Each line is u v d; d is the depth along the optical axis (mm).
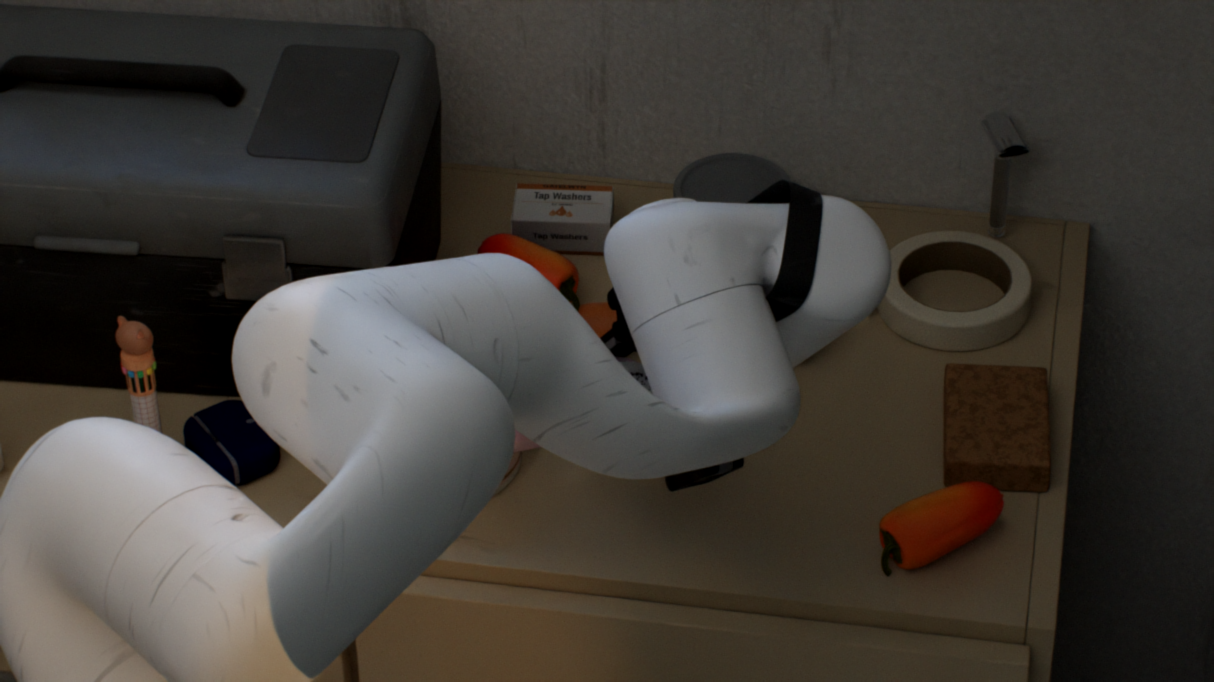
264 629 1284
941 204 2153
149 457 1342
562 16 2107
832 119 2122
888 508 1905
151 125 1936
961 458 1904
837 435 1961
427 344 1345
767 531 1889
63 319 1967
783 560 1869
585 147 2177
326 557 1293
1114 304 2183
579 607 1858
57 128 1934
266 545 1292
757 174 2082
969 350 2025
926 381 2002
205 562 1292
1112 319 2192
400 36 2014
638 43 2110
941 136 2115
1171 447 2259
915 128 2115
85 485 1335
